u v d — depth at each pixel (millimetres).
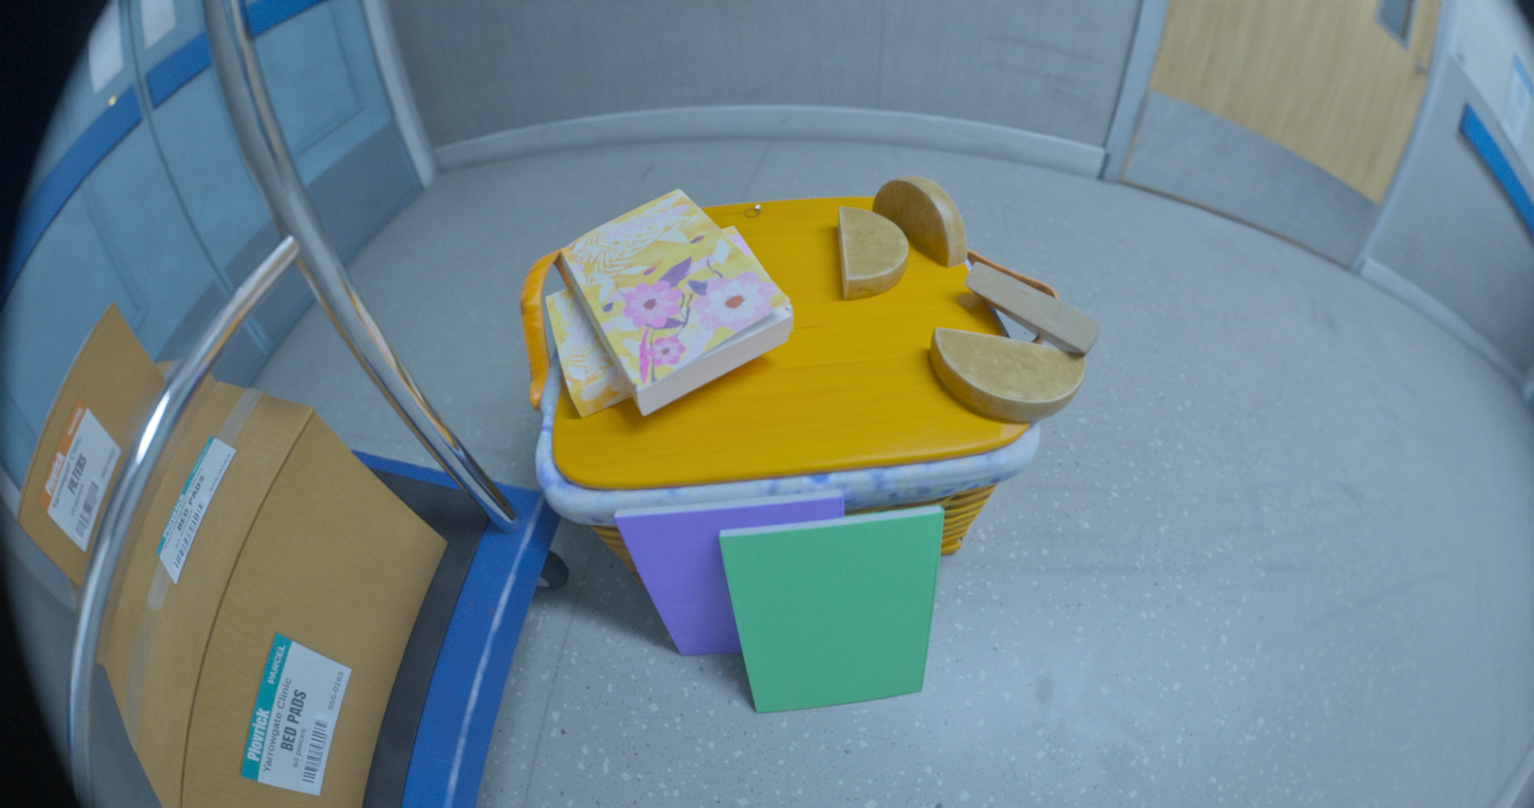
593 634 512
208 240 536
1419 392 770
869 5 974
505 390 732
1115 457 654
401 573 330
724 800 411
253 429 223
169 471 193
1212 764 387
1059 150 1189
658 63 1139
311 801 177
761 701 456
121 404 147
